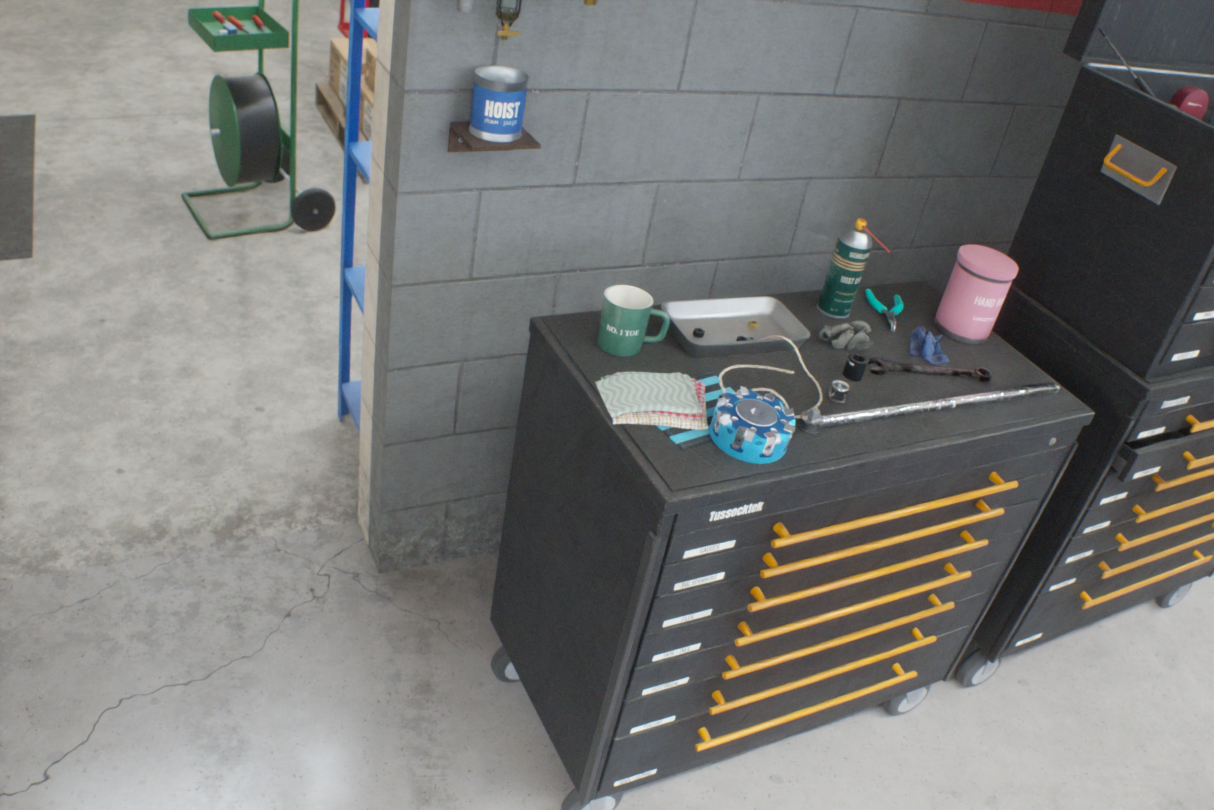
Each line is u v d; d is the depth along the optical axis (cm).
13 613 216.8
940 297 207.3
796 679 190.2
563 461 171.2
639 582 150.2
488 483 244.8
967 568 194.1
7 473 253.1
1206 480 225.6
